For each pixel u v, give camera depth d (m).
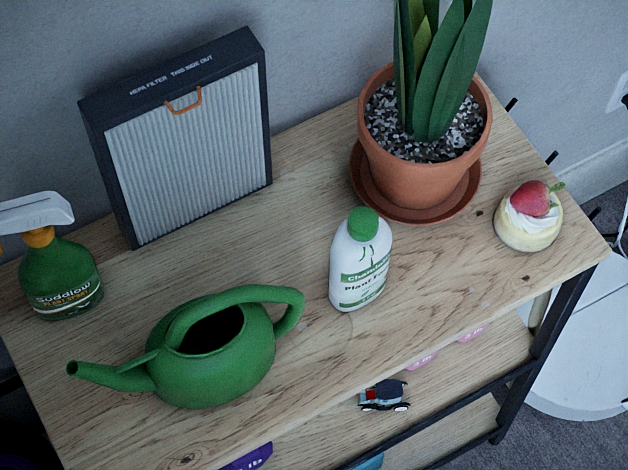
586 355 2.010
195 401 1.187
